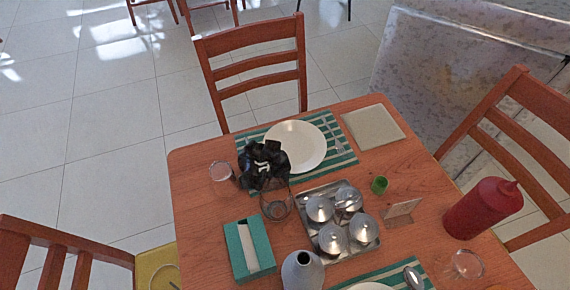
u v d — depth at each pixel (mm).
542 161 846
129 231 1507
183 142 1838
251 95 2065
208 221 754
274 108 1983
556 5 896
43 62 2374
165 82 2179
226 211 768
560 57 895
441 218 736
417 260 676
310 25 2555
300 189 799
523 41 935
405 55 1210
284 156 794
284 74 1199
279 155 795
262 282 663
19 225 647
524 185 900
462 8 978
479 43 1003
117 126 1937
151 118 1969
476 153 1328
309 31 2502
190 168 851
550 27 872
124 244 1468
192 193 803
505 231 1441
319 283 538
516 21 911
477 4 945
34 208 1605
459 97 1181
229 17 2678
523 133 873
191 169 849
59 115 2015
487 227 623
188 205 782
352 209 677
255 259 651
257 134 913
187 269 685
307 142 878
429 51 1133
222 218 757
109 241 1479
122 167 1743
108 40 2529
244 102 2026
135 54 2397
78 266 773
